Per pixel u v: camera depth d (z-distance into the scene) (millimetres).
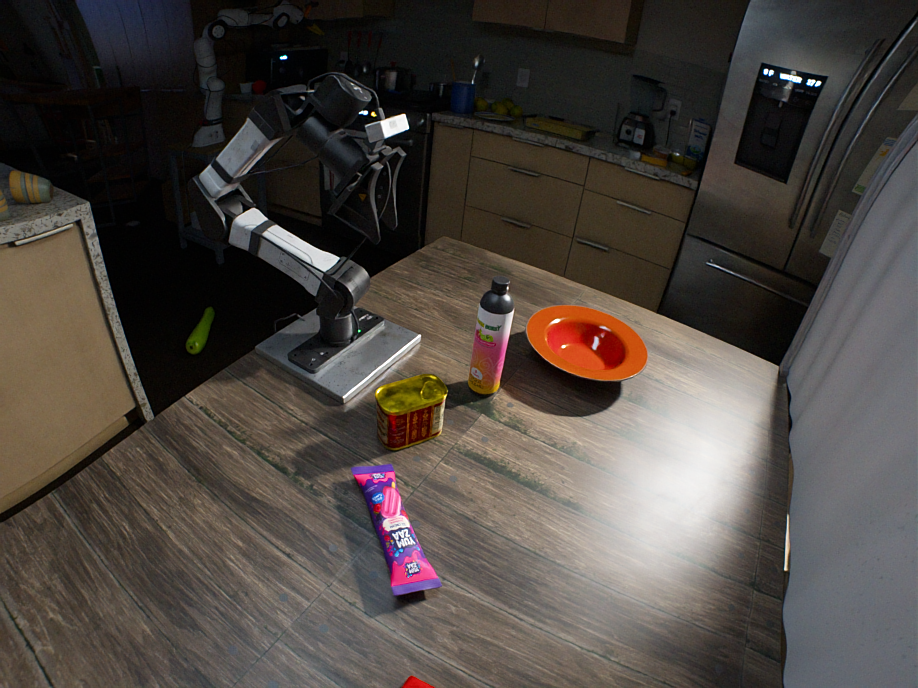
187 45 2867
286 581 510
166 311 2225
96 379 1335
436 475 671
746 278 1712
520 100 2604
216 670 402
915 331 474
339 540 568
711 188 1671
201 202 726
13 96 2386
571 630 494
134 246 2802
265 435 691
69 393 1245
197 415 702
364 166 661
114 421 1454
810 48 1234
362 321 909
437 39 2623
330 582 519
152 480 587
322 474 648
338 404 763
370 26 2769
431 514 617
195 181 706
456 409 783
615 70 2242
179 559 500
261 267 2661
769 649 462
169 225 3094
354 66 2940
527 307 1061
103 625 412
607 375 806
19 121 2460
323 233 3092
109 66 3496
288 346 842
